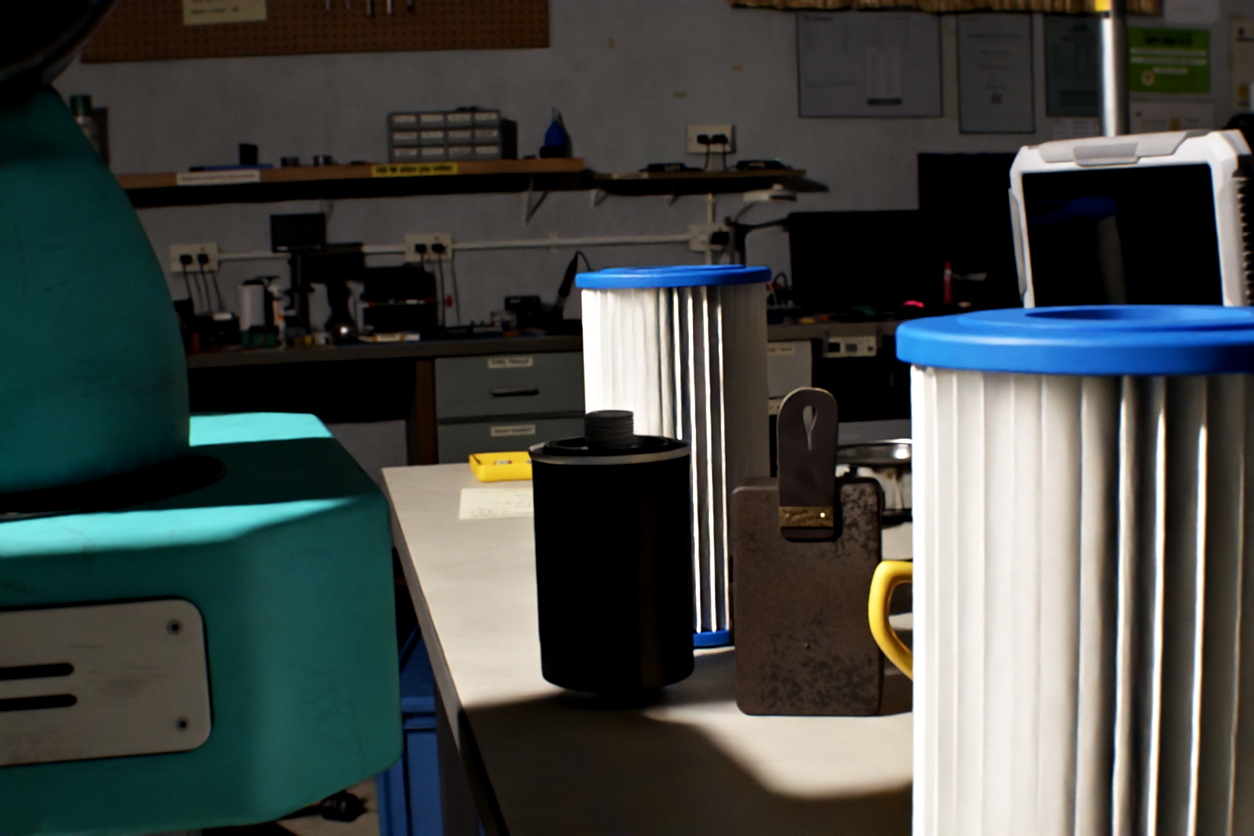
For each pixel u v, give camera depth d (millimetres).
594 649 796
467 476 1598
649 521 791
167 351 488
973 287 4560
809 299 4428
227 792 426
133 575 413
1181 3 4701
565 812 659
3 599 405
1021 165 828
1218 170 700
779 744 739
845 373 4553
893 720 768
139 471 473
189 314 3899
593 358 922
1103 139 771
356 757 458
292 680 435
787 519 764
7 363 437
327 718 447
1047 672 340
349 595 454
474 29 4314
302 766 439
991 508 347
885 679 838
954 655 365
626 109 4435
